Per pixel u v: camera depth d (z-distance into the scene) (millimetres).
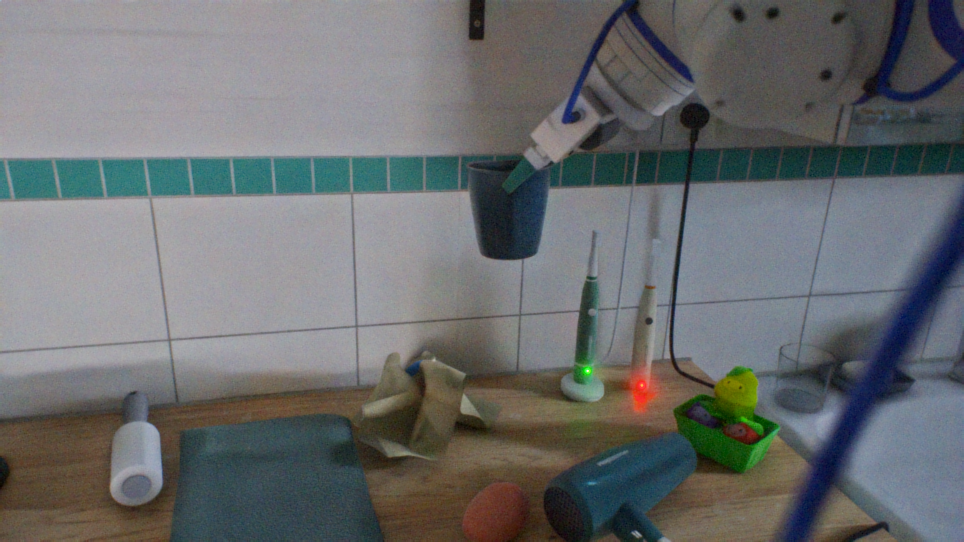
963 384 1284
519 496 794
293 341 1069
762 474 945
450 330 1123
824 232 1220
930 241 1276
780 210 1185
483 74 1006
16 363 989
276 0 916
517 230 754
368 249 1046
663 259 1167
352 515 812
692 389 1146
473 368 1156
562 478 793
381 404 941
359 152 1003
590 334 1079
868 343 1324
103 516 834
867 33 495
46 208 931
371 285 1066
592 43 678
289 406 1061
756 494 906
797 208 1191
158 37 900
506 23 990
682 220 1131
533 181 740
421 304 1096
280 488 853
